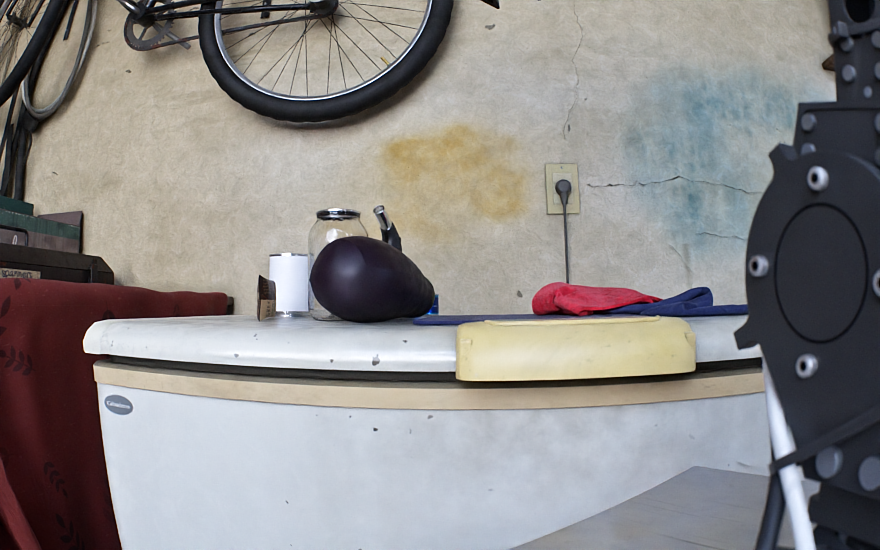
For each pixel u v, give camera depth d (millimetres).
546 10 1274
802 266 139
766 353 155
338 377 512
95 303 739
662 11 1243
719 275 1185
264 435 499
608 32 1254
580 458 468
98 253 1357
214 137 1339
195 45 1372
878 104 110
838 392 120
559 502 467
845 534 111
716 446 454
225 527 497
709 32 1226
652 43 1240
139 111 1376
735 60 1214
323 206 1292
